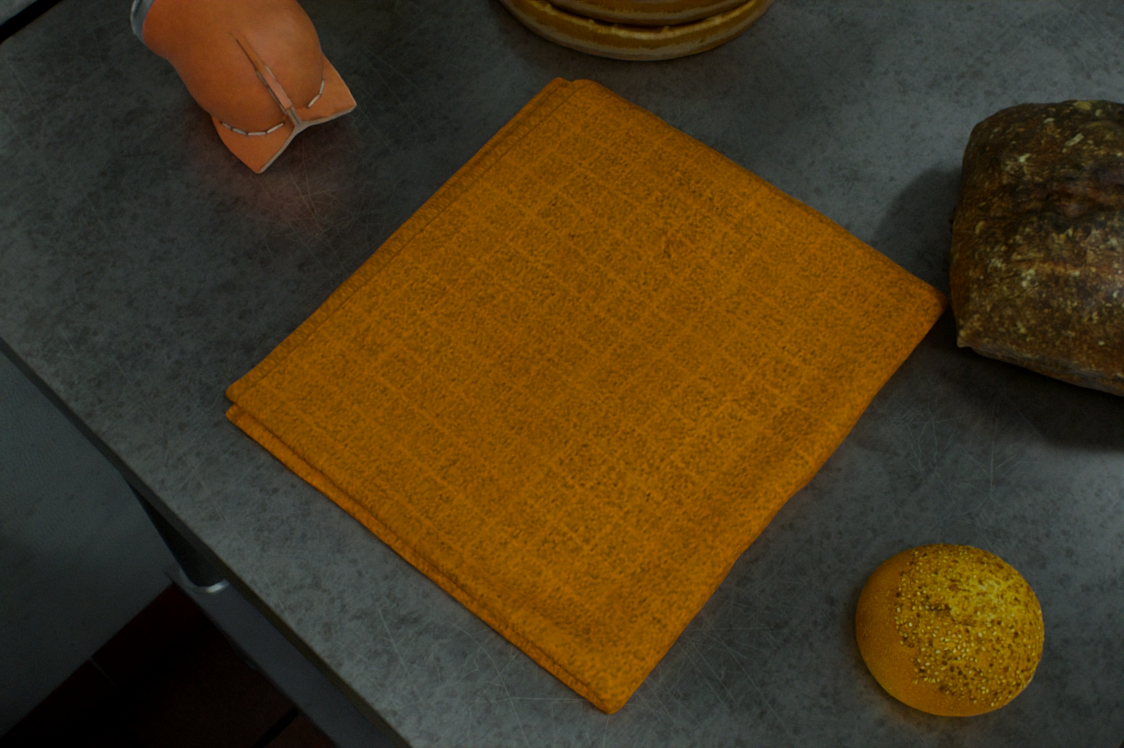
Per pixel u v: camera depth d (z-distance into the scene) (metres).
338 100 0.694
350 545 0.593
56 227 0.679
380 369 0.621
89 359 0.641
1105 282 0.571
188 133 0.708
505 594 0.562
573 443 0.599
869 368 0.613
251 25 0.651
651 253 0.650
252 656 1.210
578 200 0.663
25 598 1.197
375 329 0.631
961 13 0.744
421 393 0.615
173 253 0.670
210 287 0.660
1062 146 0.600
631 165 0.674
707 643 0.569
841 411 0.601
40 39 0.744
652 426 0.602
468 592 0.566
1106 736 0.546
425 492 0.589
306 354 0.625
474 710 0.556
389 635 0.572
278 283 0.661
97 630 1.329
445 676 0.563
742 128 0.705
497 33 0.740
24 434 1.058
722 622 0.573
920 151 0.696
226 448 0.617
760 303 0.637
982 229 0.605
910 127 0.704
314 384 0.617
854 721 0.551
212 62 0.653
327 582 0.584
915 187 0.685
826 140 0.700
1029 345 0.593
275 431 0.604
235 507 0.602
